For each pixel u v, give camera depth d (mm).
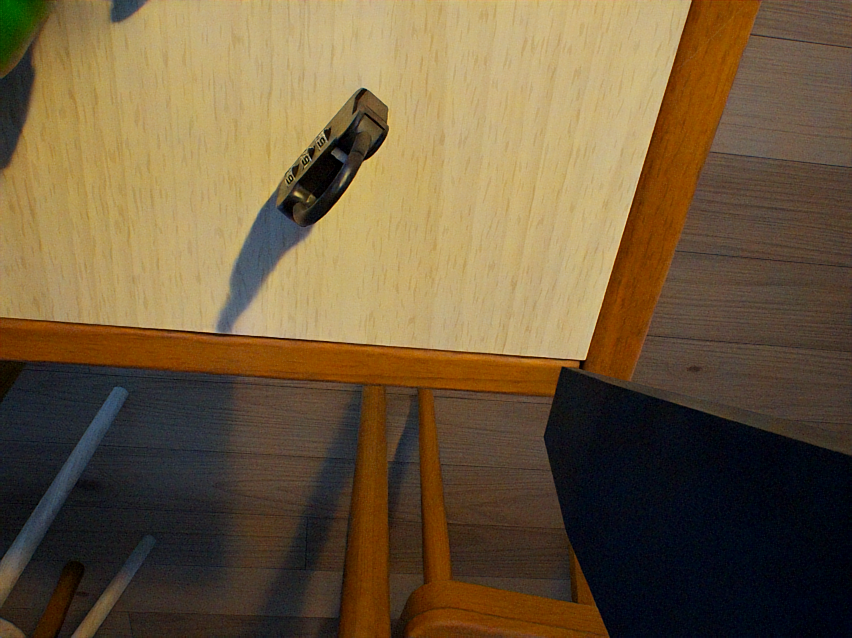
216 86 216
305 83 217
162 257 247
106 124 221
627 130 231
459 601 904
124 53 210
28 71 211
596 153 234
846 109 1015
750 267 1151
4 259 244
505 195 241
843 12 942
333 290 258
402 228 246
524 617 920
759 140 1033
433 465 1092
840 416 1341
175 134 224
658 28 214
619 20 212
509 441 1332
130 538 1422
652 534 64
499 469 1370
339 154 202
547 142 232
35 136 222
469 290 261
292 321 264
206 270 251
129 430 1269
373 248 249
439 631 875
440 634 878
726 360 1253
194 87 216
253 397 1243
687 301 1181
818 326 1223
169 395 1231
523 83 221
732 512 55
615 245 254
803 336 1233
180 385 1220
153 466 1319
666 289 1165
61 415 1243
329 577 1520
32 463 1300
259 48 211
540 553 1513
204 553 1458
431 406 1205
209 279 253
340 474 1356
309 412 1268
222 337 268
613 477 71
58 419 1247
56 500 1049
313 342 271
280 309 261
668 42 216
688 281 1159
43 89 214
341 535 1449
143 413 1250
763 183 1071
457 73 218
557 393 89
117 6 203
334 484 1369
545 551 1510
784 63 975
